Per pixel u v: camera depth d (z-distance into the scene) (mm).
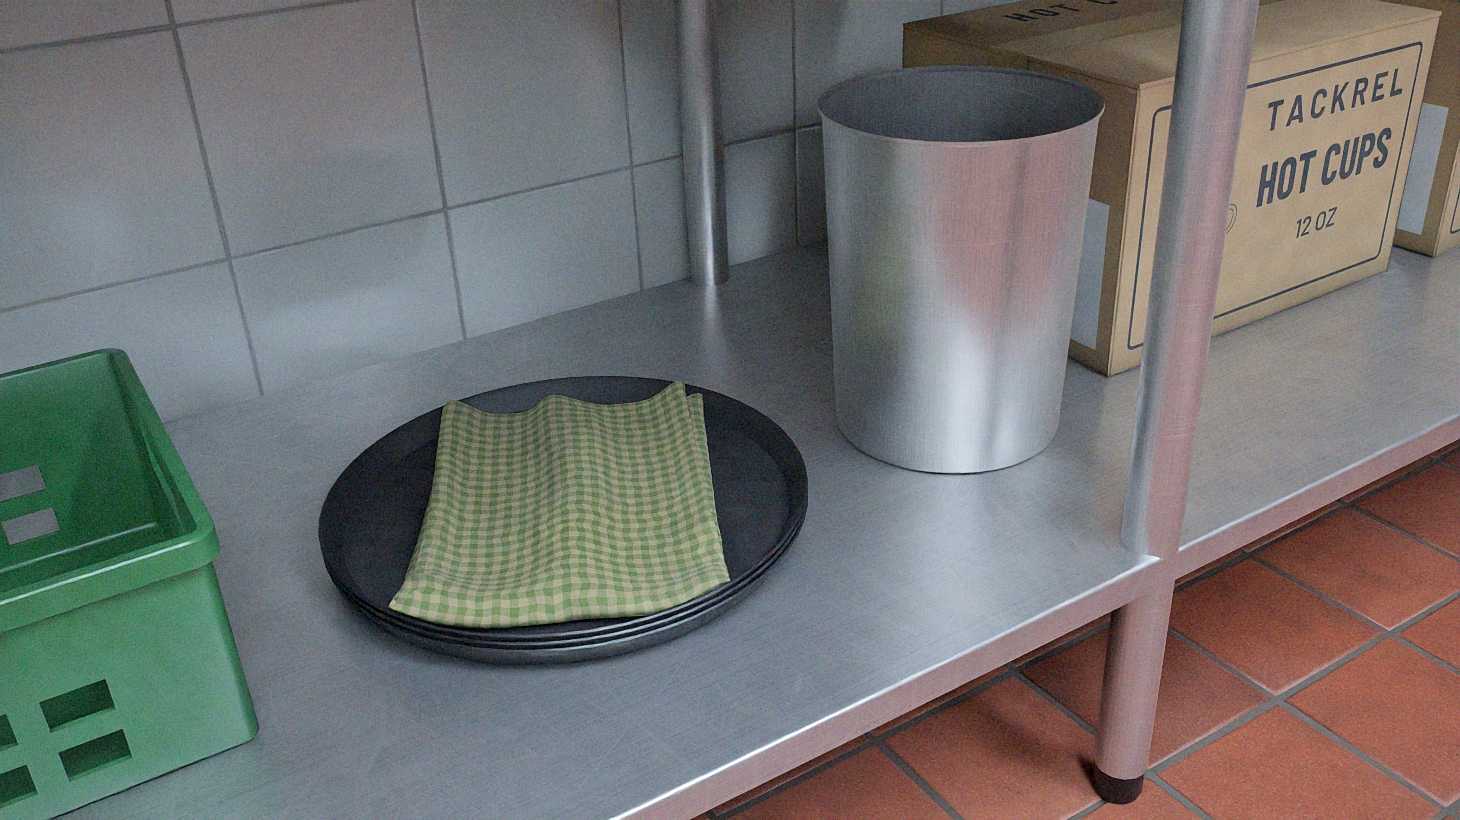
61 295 1099
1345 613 1233
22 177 1048
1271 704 1131
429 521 927
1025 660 1194
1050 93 1030
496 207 1281
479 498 974
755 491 984
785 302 1327
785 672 824
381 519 971
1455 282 1304
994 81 1058
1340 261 1280
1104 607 900
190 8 1066
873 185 929
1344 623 1220
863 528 962
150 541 978
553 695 814
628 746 771
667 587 855
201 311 1166
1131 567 906
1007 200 908
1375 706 1120
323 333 1235
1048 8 1285
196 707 757
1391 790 1036
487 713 801
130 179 1092
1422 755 1067
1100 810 1030
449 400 1168
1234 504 970
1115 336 1137
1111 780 1024
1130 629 952
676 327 1285
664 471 996
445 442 1026
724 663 834
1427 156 1332
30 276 1079
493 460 1023
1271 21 1200
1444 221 1343
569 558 873
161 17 1057
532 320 1352
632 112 1320
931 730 1119
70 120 1051
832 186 976
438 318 1293
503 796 739
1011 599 880
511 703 809
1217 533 943
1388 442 1039
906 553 932
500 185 1274
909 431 1012
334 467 1072
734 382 1176
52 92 1036
